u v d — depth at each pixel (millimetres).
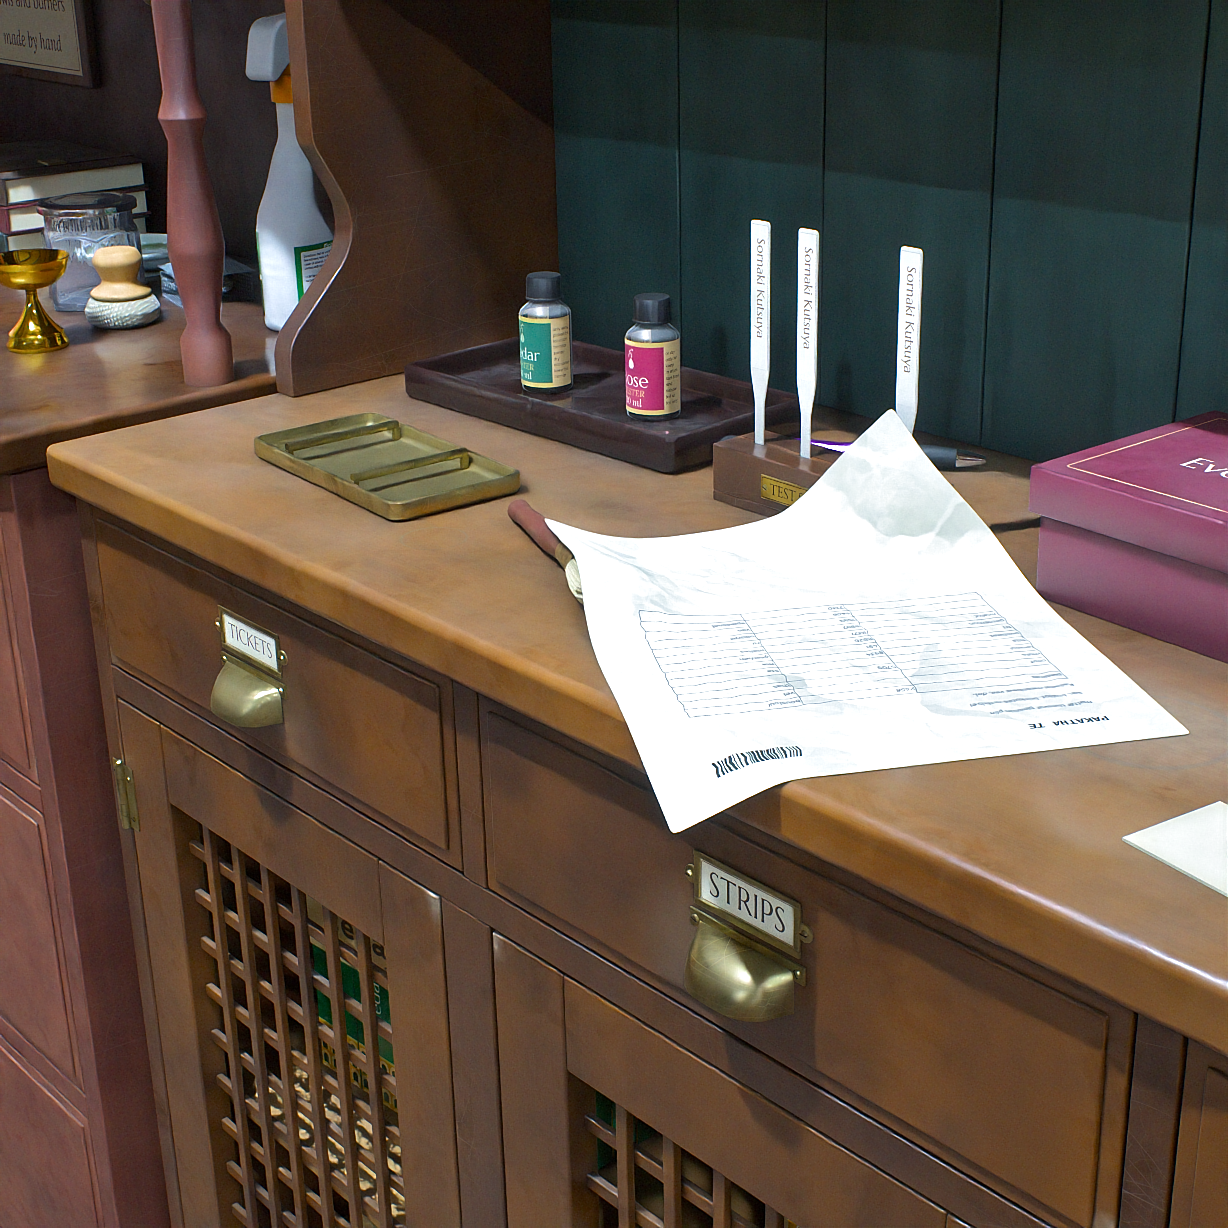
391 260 1307
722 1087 866
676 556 991
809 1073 816
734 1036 852
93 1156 1453
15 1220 1634
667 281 1317
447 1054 1049
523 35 1328
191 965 1285
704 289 1292
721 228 1265
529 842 928
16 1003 1486
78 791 1330
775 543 1003
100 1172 1449
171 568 1142
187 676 1164
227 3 1633
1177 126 995
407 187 1300
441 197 1320
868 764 769
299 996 1428
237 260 1703
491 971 992
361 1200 1202
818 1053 805
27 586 1264
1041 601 920
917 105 1118
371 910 1071
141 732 1241
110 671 1253
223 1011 1273
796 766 768
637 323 1176
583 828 891
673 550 999
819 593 938
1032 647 873
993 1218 754
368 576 977
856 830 733
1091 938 658
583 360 1314
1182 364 1030
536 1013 968
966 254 1119
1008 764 767
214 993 1289
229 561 1057
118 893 1373
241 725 1081
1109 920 658
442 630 916
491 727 927
